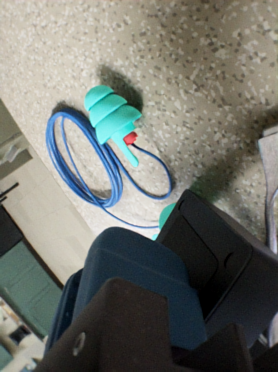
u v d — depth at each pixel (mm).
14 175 3242
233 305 95
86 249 3022
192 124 172
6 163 2506
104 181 265
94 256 91
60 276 4373
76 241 3077
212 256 112
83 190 290
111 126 174
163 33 149
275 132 133
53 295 4363
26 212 3678
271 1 105
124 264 93
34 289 4227
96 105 178
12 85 279
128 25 159
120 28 164
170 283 98
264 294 96
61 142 275
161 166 209
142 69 172
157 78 169
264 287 96
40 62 230
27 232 4189
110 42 175
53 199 2858
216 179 183
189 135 178
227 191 183
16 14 214
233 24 122
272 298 98
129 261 96
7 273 4065
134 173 232
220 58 138
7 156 1568
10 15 219
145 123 196
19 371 4174
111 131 174
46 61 224
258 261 93
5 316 4349
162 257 110
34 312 4118
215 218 125
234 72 137
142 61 169
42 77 239
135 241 109
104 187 270
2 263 4062
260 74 129
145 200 242
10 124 1337
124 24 160
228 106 150
